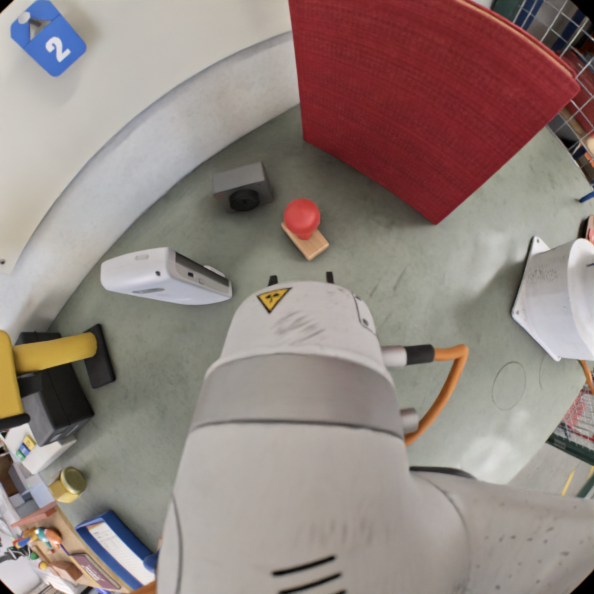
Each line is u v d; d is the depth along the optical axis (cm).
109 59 9.1
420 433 9.7
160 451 23.9
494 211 23.0
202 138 24.2
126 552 21.4
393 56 9.9
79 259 25.1
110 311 26.5
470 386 21.3
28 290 20.5
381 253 23.9
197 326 25.0
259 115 26.1
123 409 25.0
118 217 25.3
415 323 22.8
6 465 107.1
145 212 27.5
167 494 23.1
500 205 23.0
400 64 10.2
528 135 7.9
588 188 20.9
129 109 14.3
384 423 5.6
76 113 10.9
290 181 25.8
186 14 9.2
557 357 19.2
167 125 19.6
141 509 23.1
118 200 23.3
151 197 26.9
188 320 25.2
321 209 25.1
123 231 27.9
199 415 6.2
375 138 18.6
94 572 23.6
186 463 5.1
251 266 25.1
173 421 24.2
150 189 25.6
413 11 6.1
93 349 24.7
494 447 19.8
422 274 23.3
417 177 19.3
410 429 7.4
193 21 10.2
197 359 24.6
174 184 27.8
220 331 24.7
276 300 10.4
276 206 25.6
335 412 5.3
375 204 24.6
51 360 17.7
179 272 14.4
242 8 10.9
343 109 17.6
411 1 5.5
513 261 22.1
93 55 7.9
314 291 10.6
